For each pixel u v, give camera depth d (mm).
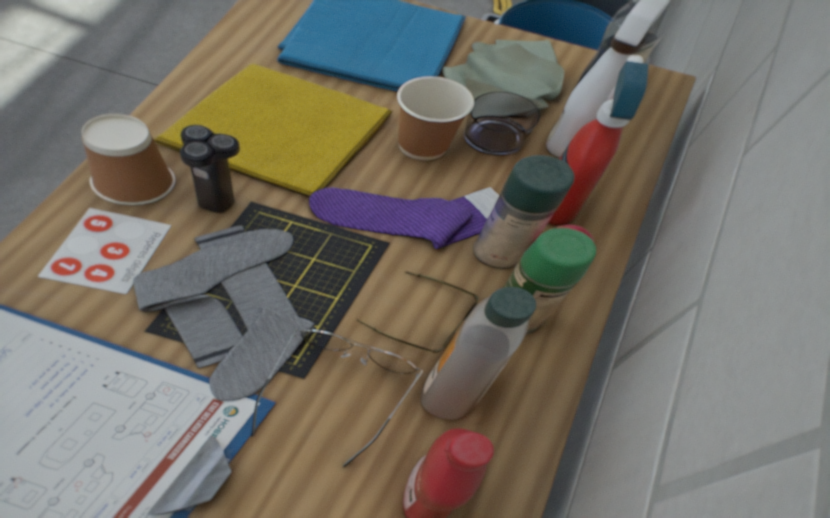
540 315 882
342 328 911
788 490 434
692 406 622
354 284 945
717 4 1619
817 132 664
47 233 937
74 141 2112
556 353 928
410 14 1229
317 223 991
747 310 608
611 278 1001
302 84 1113
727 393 569
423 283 961
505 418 872
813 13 877
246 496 791
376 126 1088
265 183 1020
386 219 1005
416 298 947
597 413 895
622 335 959
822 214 567
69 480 778
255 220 982
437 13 1237
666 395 691
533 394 893
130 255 932
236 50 1151
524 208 851
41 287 896
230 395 841
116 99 2214
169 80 1101
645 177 1109
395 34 1199
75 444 798
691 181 1012
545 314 884
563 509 841
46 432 801
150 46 2346
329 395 862
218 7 2479
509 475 836
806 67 795
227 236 958
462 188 1057
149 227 958
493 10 2615
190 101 1084
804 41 852
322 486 805
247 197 1004
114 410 821
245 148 1035
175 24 2412
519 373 906
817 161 630
